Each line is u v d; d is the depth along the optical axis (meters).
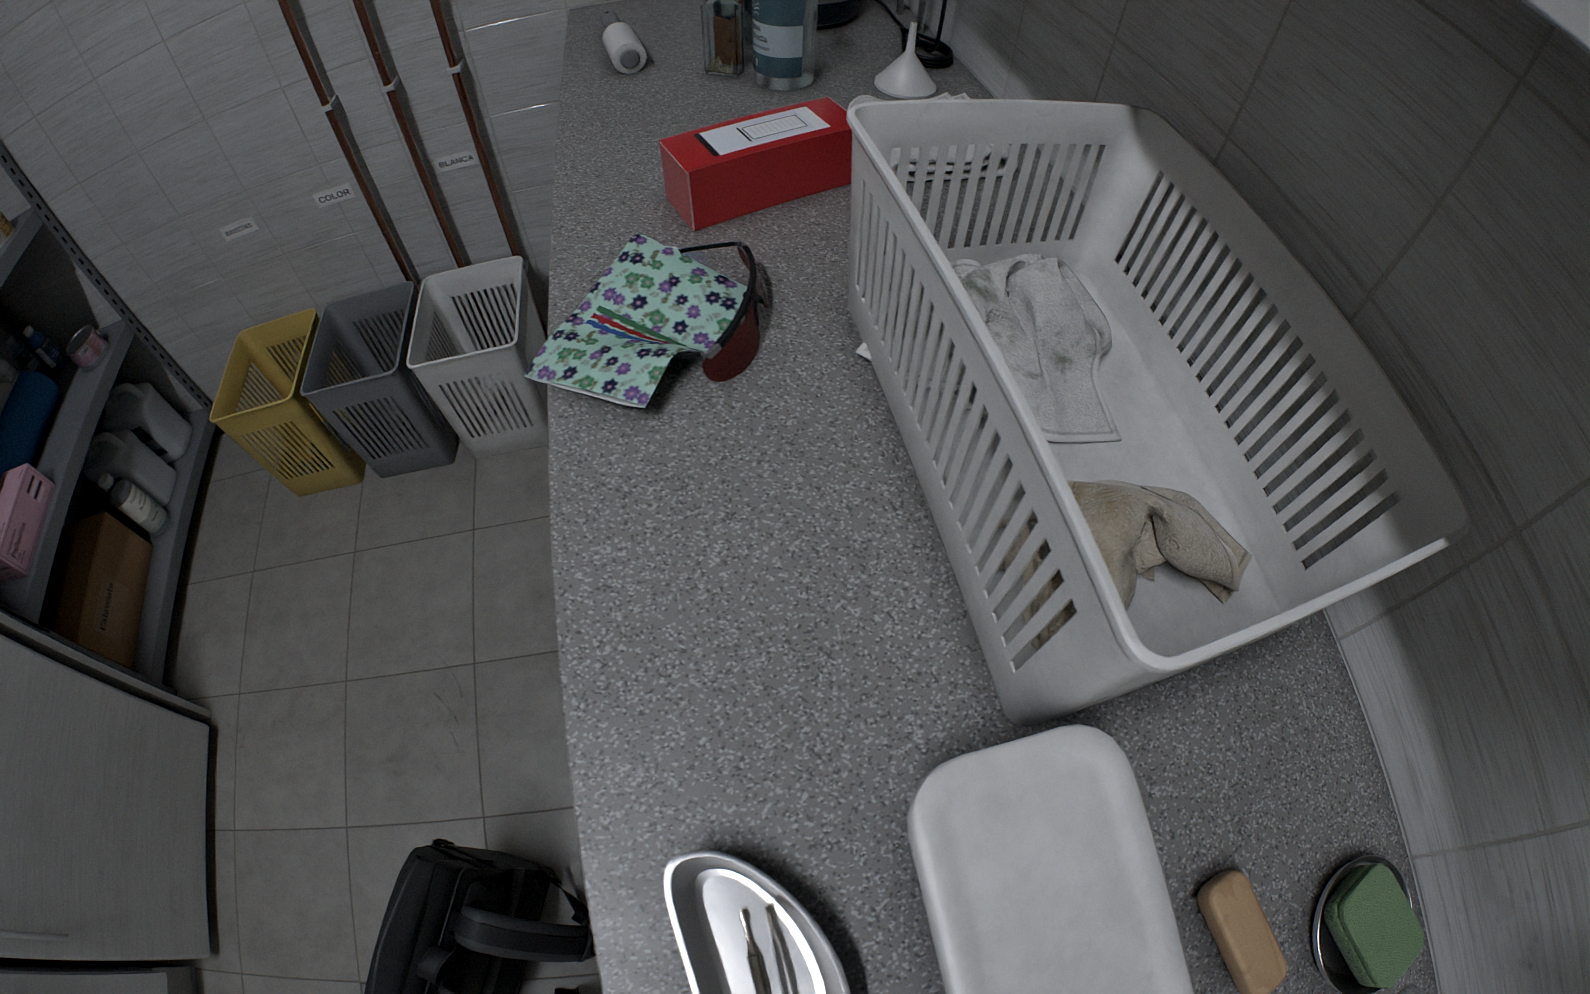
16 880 0.563
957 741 0.428
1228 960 0.326
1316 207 0.396
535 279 1.604
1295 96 0.376
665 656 0.456
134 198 1.010
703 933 0.365
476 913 0.766
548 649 1.385
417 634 1.392
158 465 1.400
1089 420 0.546
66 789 0.743
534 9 1.014
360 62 0.991
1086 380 0.566
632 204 0.696
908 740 0.429
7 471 0.893
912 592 0.480
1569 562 0.235
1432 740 0.350
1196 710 0.433
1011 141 0.497
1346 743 0.412
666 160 0.642
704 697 0.443
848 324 0.605
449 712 1.311
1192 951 0.350
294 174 1.143
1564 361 0.223
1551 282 0.220
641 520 0.506
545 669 1.364
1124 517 0.419
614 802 0.408
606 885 0.381
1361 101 0.319
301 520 1.528
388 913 0.721
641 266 0.610
